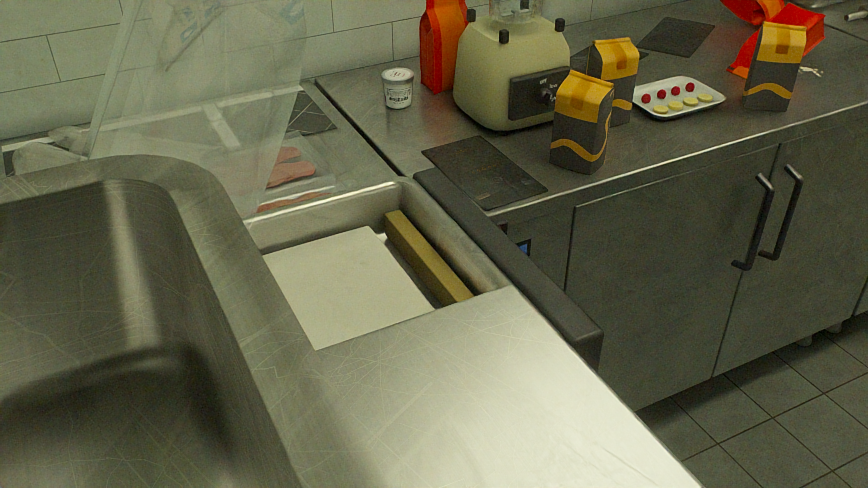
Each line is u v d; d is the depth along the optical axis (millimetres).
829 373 2319
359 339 262
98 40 1607
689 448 2096
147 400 237
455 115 1708
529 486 215
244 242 196
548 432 230
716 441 2115
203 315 204
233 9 1699
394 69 1734
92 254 229
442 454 223
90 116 1680
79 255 228
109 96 1676
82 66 1619
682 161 1561
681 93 1778
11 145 1600
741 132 1639
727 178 1674
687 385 2079
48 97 1621
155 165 227
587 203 1510
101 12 1581
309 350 165
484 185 1461
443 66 1762
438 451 224
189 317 230
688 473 218
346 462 141
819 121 1703
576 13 2133
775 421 2171
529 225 1467
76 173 224
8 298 224
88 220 224
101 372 244
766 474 2029
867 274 2215
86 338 240
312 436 146
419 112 1721
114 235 229
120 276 236
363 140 1618
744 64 1877
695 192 1648
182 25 1667
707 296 1889
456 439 228
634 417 234
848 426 2157
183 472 215
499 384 245
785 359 2366
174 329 244
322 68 1870
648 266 1712
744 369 2333
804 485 2001
